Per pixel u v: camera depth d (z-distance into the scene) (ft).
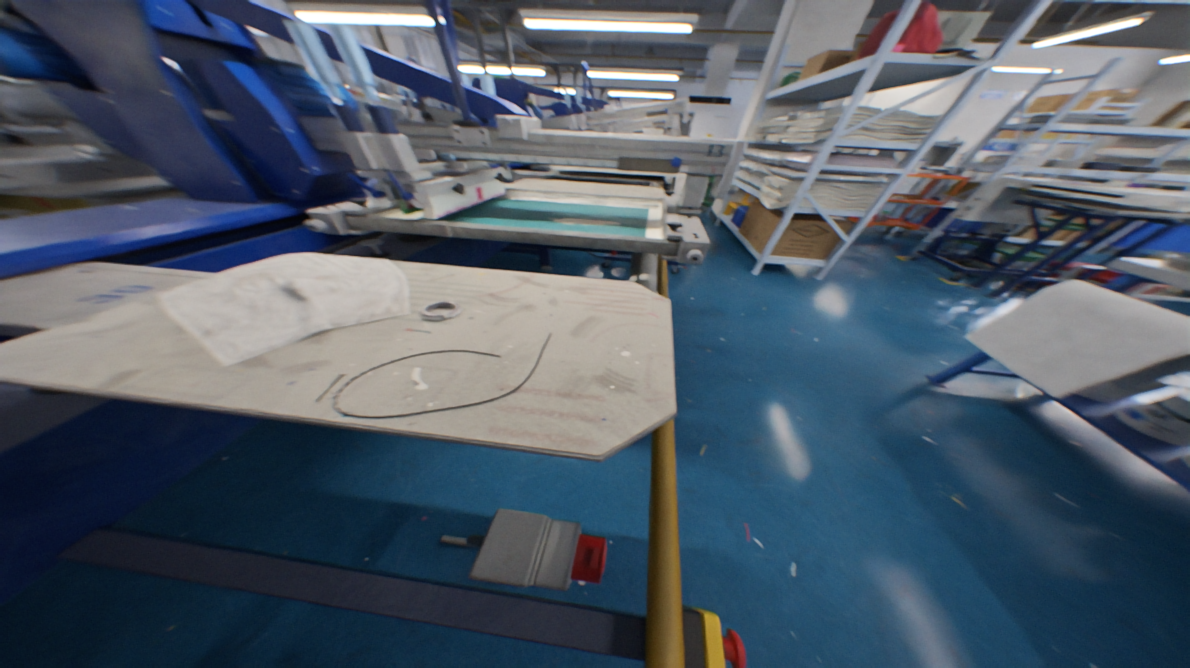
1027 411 4.437
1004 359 3.563
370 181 4.437
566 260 8.743
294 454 3.347
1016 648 2.298
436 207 2.694
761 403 4.326
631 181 6.911
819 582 2.588
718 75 25.439
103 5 2.123
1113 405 3.951
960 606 2.495
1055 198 7.137
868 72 5.133
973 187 11.220
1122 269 3.093
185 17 2.331
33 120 3.048
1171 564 2.829
